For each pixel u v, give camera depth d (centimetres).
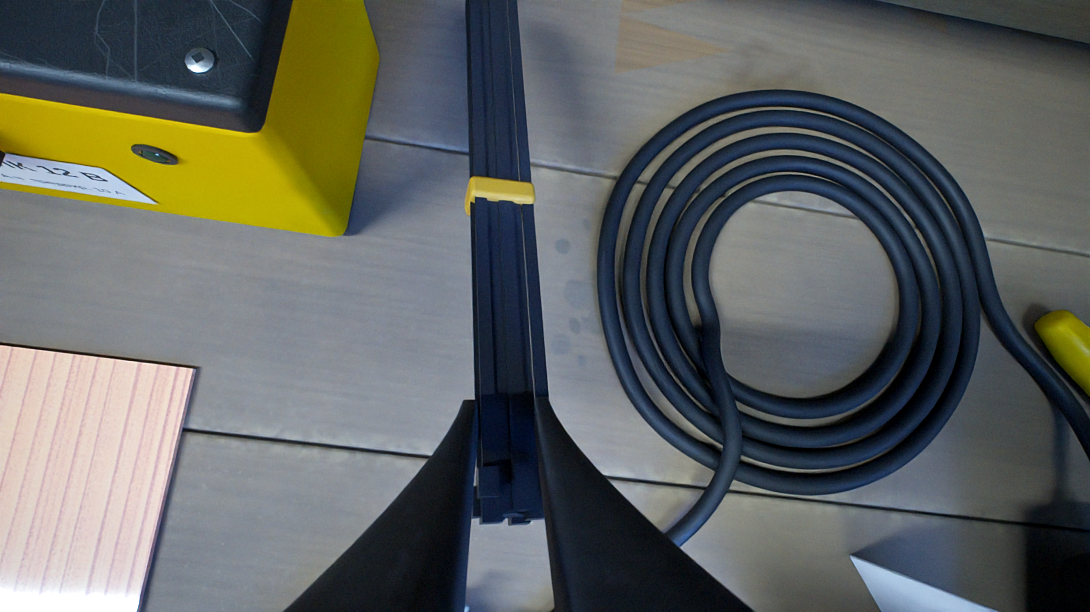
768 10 30.3
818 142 28.5
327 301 25.1
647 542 8.4
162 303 24.3
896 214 28.3
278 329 24.7
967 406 27.9
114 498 22.6
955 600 20.2
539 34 28.5
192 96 13.9
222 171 18.5
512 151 19.2
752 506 25.9
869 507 26.8
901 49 30.9
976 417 27.9
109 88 13.8
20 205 24.3
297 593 23.1
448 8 28.2
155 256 24.6
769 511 25.9
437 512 9.3
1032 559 27.0
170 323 24.2
